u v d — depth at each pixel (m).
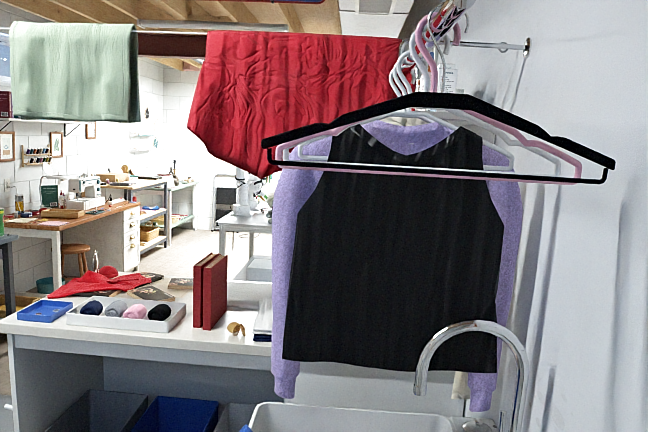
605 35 0.787
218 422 1.869
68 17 4.302
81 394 2.022
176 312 1.716
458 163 0.925
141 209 6.142
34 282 4.573
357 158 0.934
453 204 0.937
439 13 0.554
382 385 1.516
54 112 1.279
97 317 1.546
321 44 1.228
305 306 0.985
